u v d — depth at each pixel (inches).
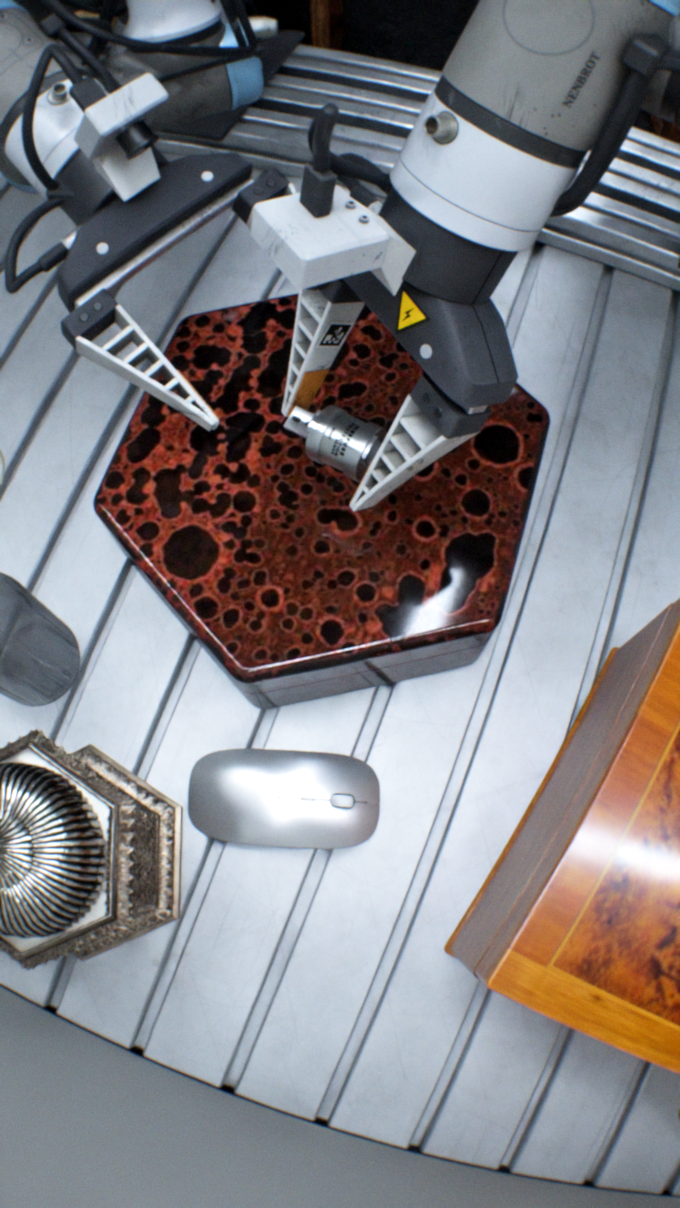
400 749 19.14
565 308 23.57
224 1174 11.40
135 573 20.70
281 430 18.16
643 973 12.12
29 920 12.86
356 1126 15.85
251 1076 16.31
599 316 24.06
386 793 18.78
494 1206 12.91
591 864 12.84
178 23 15.68
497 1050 16.53
